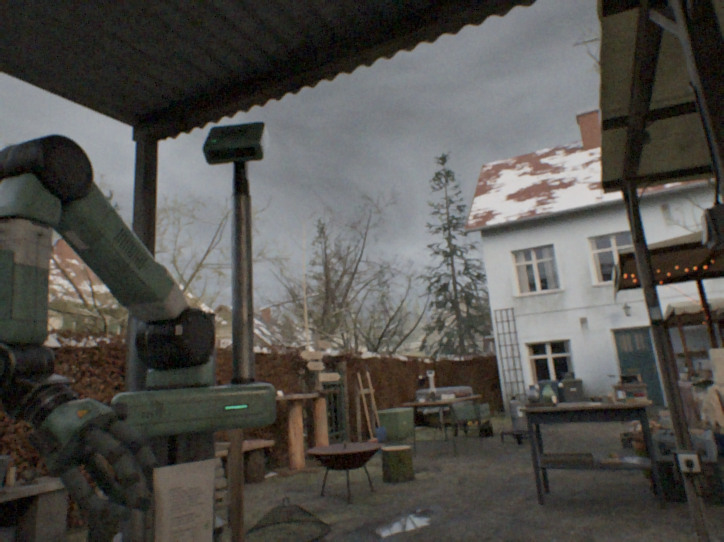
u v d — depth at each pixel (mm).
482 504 4134
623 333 12321
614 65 1950
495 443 7942
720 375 4389
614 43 1820
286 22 1440
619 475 4906
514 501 4161
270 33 1481
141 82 1634
